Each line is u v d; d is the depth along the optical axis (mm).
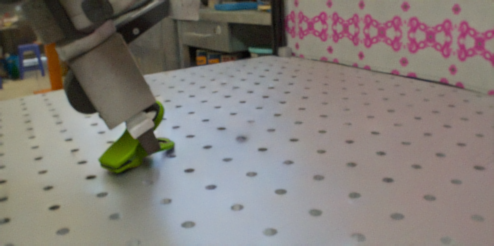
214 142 537
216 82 887
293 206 369
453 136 513
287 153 490
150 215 363
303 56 1145
